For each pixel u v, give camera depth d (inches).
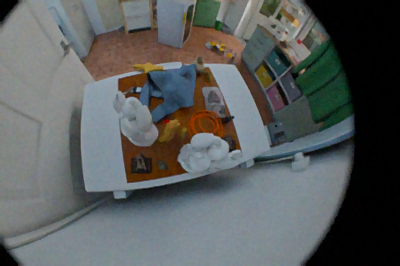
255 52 48.50
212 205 14.46
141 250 7.14
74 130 21.34
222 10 64.26
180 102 17.04
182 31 53.15
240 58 67.31
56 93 15.67
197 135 10.07
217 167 10.37
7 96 4.93
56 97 15.75
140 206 20.50
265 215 6.67
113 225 12.53
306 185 5.51
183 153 16.06
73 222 11.69
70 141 19.62
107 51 68.85
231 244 5.38
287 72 32.60
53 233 6.80
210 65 21.66
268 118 54.05
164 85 17.14
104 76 61.76
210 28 79.13
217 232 7.81
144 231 10.85
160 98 19.00
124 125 11.85
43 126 12.52
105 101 19.47
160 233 10.07
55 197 11.91
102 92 20.02
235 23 65.86
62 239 6.40
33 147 10.18
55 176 13.47
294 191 6.63
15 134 6.85
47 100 13.45
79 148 22.52
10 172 5.02
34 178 9.14
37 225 5.89
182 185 33.27
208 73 19.82
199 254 5.54
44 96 12.87
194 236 8.32
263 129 17.85
